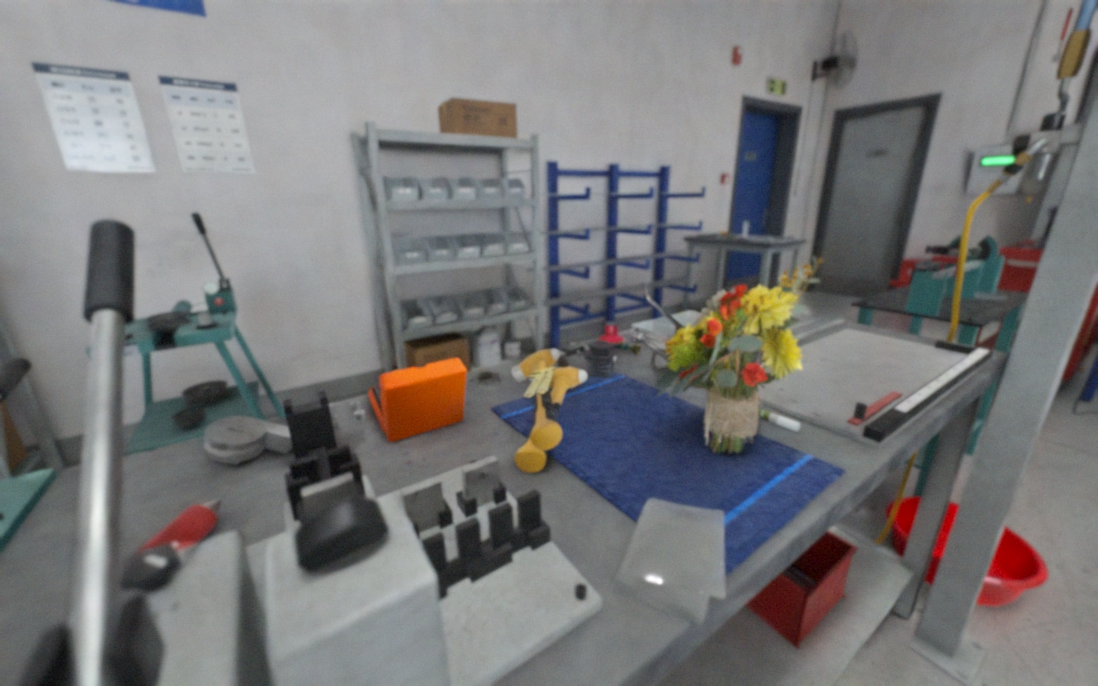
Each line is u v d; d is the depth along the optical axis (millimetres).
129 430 2214
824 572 1186
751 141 4814
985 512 1045
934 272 1520
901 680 1121
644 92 3553
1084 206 835
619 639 381
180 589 300
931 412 763
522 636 371
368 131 2081
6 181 1791
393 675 294
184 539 468
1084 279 852
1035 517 1671
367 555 313
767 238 3601
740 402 594
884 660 1170
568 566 441
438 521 494
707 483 580
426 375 672
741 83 4193
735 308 530
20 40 1724
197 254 2195
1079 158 830
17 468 1876
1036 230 3657
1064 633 1232
